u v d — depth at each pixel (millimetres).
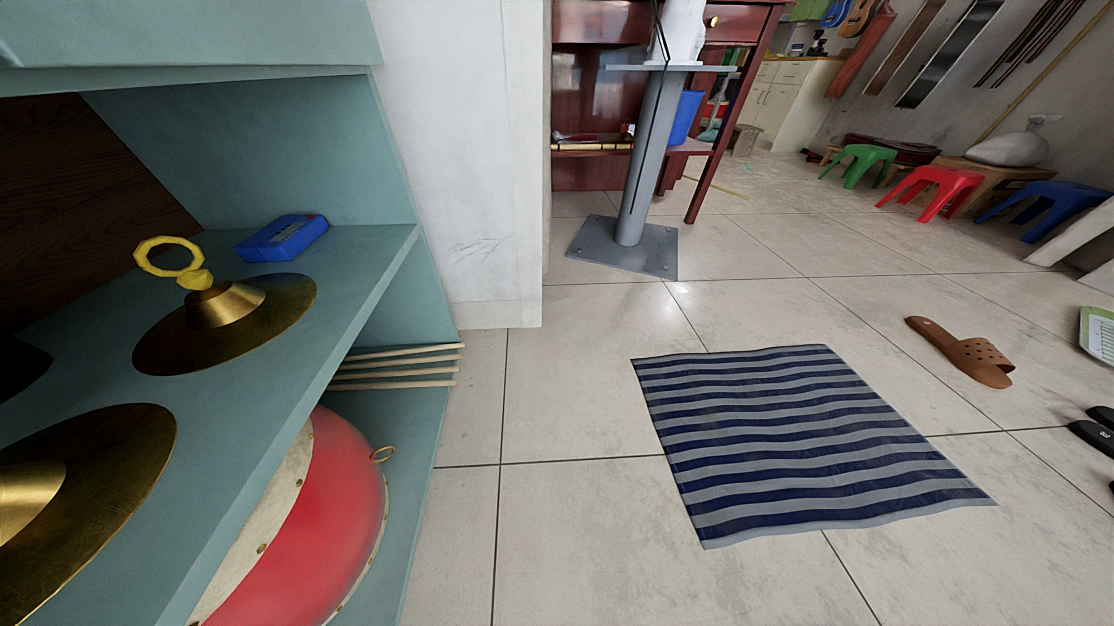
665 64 668
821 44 2220
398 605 352
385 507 411
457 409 635
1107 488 509
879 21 1769
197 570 144
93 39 102
